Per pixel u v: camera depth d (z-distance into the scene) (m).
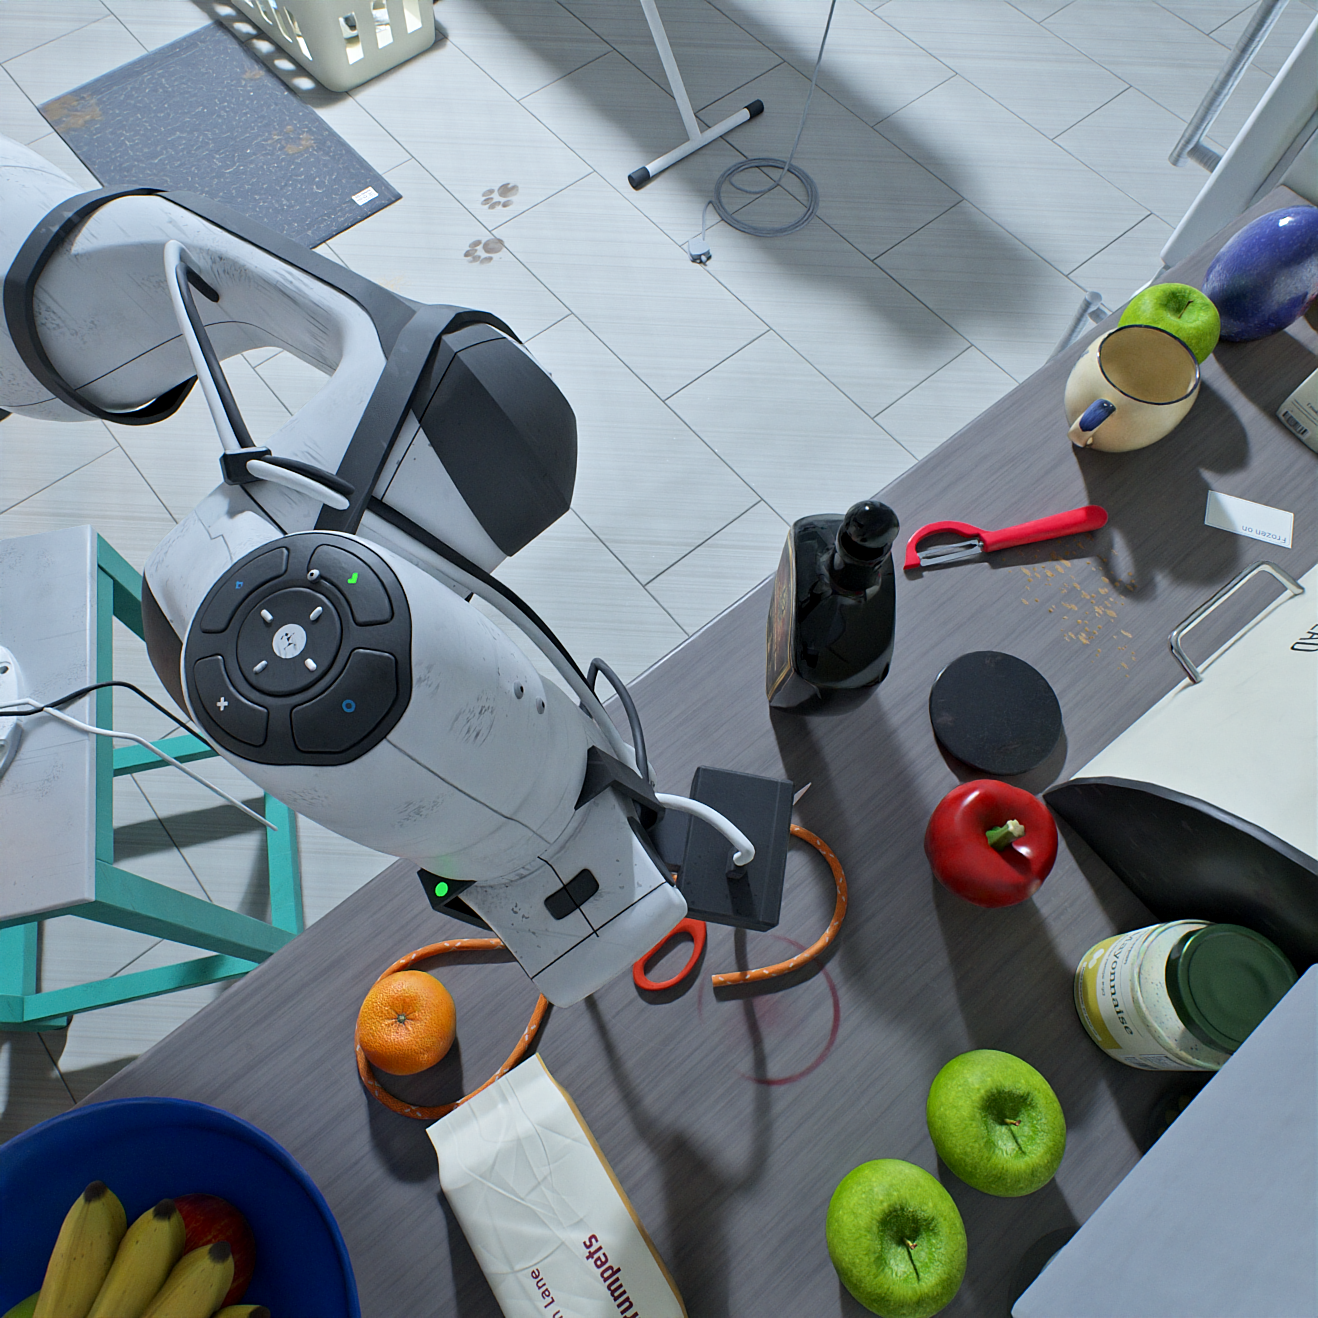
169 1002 1.497
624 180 2.212
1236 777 0.577
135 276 0.418
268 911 1.553
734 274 2.099
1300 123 0.923
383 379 0.340
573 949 0.363
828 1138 0.616
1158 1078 0.631
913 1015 0.646
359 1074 0.630
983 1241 0.594
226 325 0.443
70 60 2.366
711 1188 0.605
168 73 2.338
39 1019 1.364
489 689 0.293
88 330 0.428
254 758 0.265
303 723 0.261
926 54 2.393
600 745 0.392
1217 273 0.830
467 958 0.660
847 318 2.051
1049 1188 0.606
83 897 0.841
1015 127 2.289
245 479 0.335
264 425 1.933
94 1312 0.484
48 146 2.247
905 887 0.680
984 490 0.813
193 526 0.343
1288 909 0.549
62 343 0.428
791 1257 0.590
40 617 0.949
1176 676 0.746
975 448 0.830
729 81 2.348
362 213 2.155
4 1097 1.443
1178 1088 0.629
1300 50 0.885
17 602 0.955
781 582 0.668
